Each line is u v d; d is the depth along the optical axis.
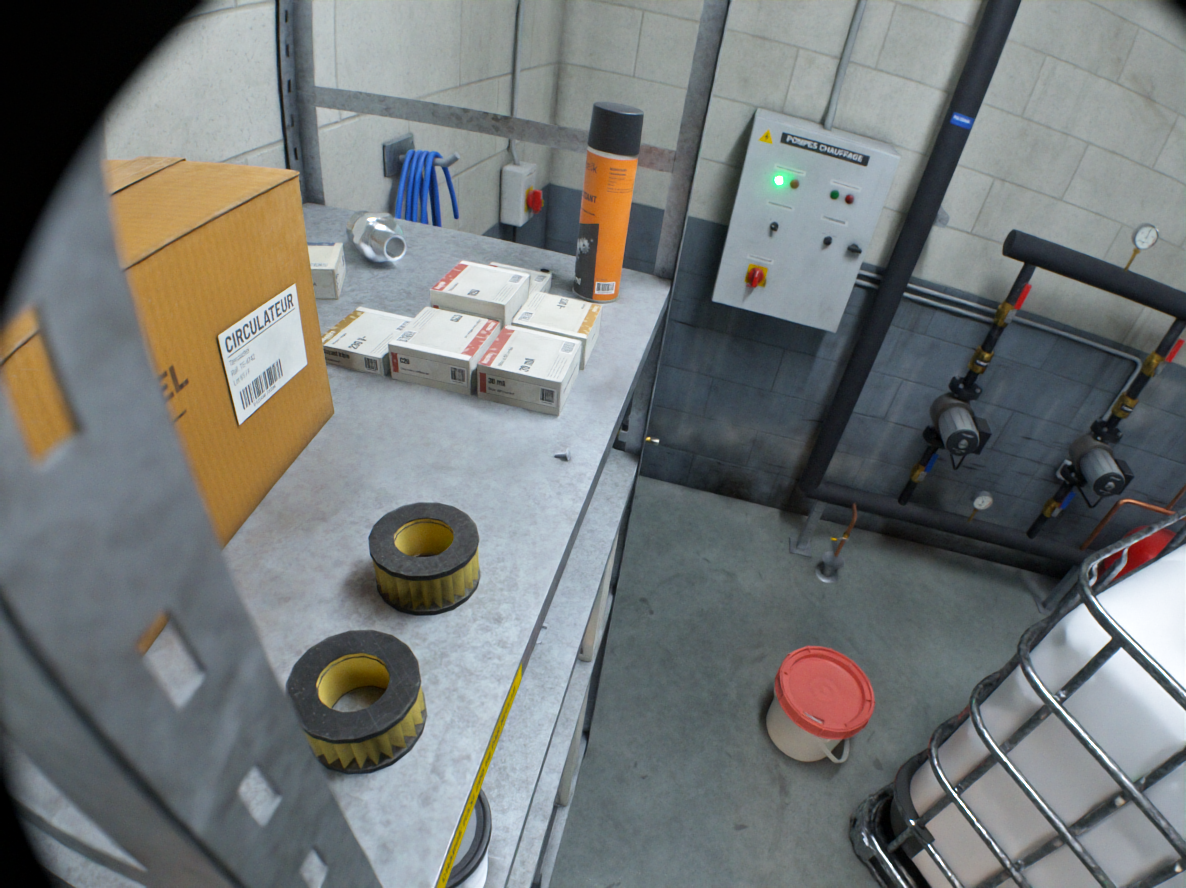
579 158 2.119
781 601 2.610
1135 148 1.837
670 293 0.955
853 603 2.689
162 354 0.336
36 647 0.064
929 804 1.628
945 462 2.757
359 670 0.372
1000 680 1.493
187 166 0.406
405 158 1.155
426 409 0.606
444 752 0.370
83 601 0.071
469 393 0.635
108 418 0.069
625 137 0.710
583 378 0.703
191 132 0.669
